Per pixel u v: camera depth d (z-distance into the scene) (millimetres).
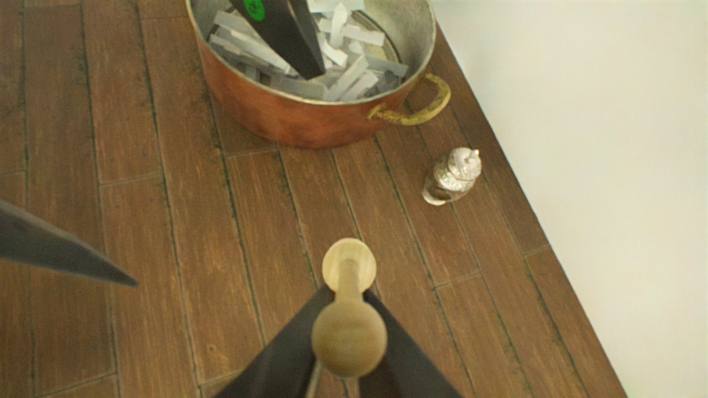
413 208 450
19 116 397
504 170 500
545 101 432
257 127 426
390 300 400
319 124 399
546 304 435
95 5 472
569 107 404
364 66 459
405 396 56
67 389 314
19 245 69
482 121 527
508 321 418
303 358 62
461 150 391
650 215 349
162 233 380
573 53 387
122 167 398
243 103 398
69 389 314
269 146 443
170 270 367
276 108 381
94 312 340
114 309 344
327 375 359
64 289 343
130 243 370
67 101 414
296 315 75
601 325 424
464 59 548
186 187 403
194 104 445
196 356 343
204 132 433
